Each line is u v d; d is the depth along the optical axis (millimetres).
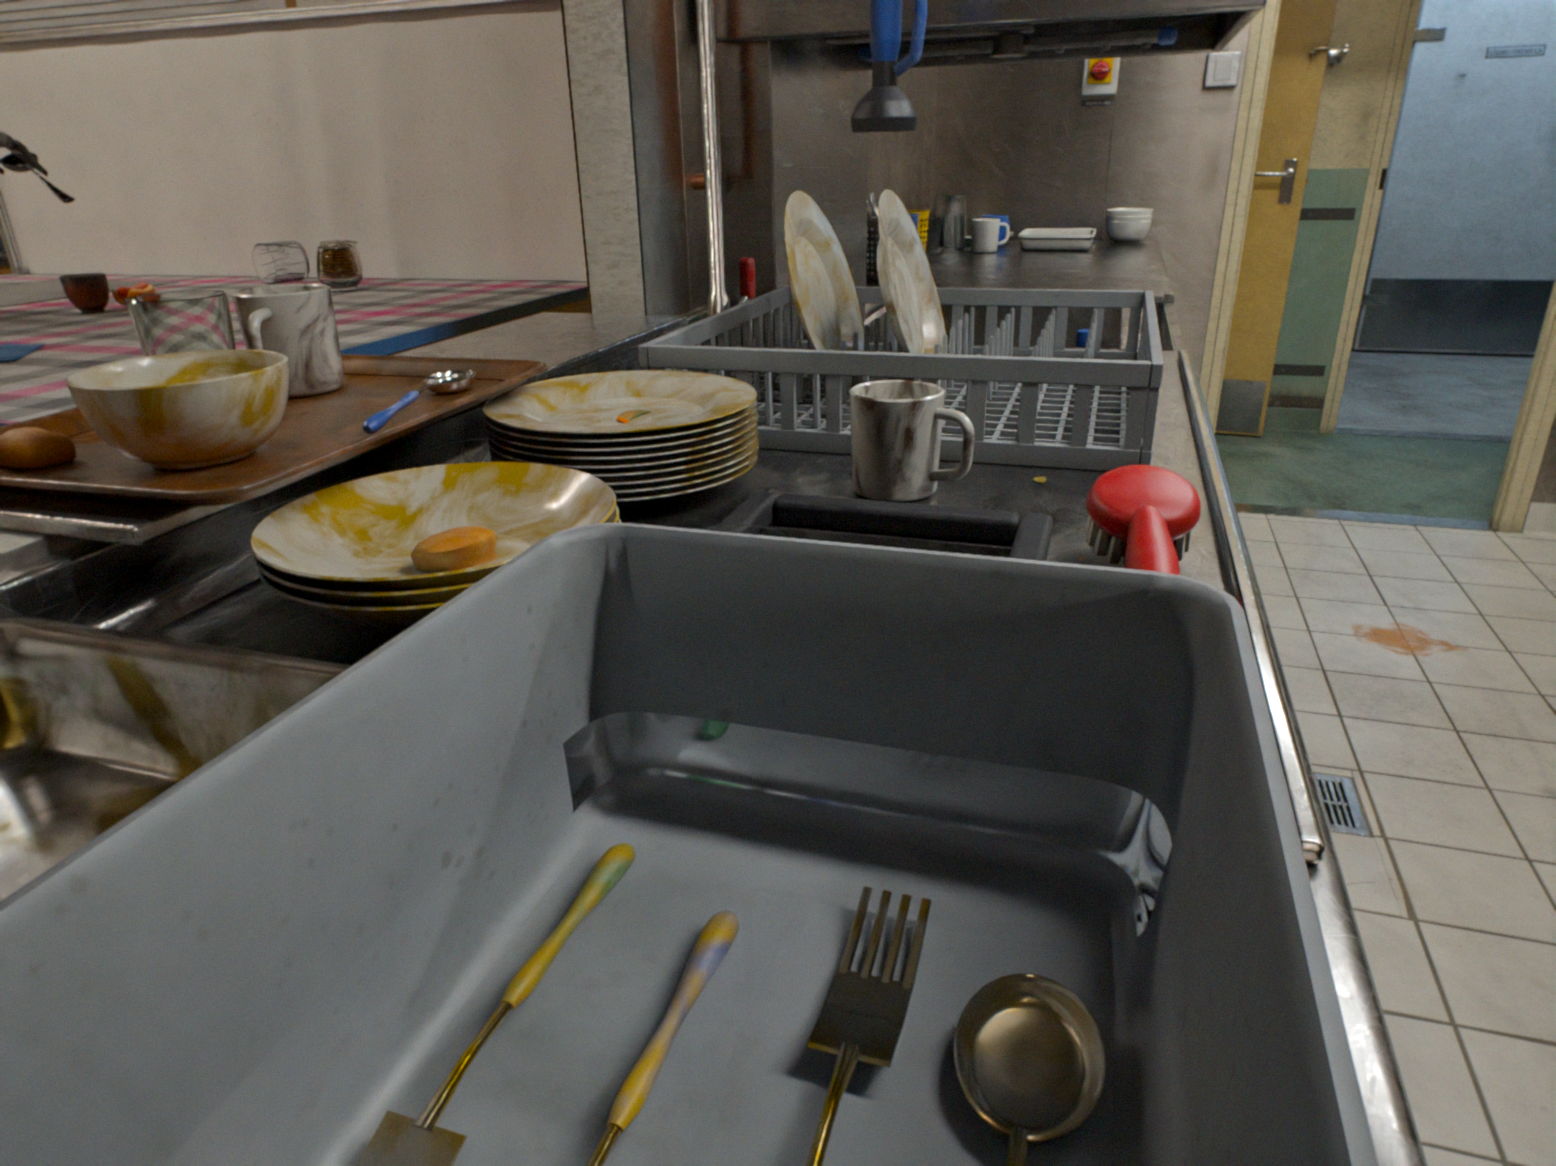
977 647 365
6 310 1978
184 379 746
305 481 780
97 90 2419
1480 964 1518
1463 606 2675
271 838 259
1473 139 5349
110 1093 219
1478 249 5527
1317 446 4107
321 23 2176
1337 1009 168
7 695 509
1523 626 2558
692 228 1481
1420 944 1559
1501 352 5677
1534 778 1953
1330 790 1936
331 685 281
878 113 1094
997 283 2218
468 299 1960
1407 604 2695
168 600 670
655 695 416
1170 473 712
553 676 387
